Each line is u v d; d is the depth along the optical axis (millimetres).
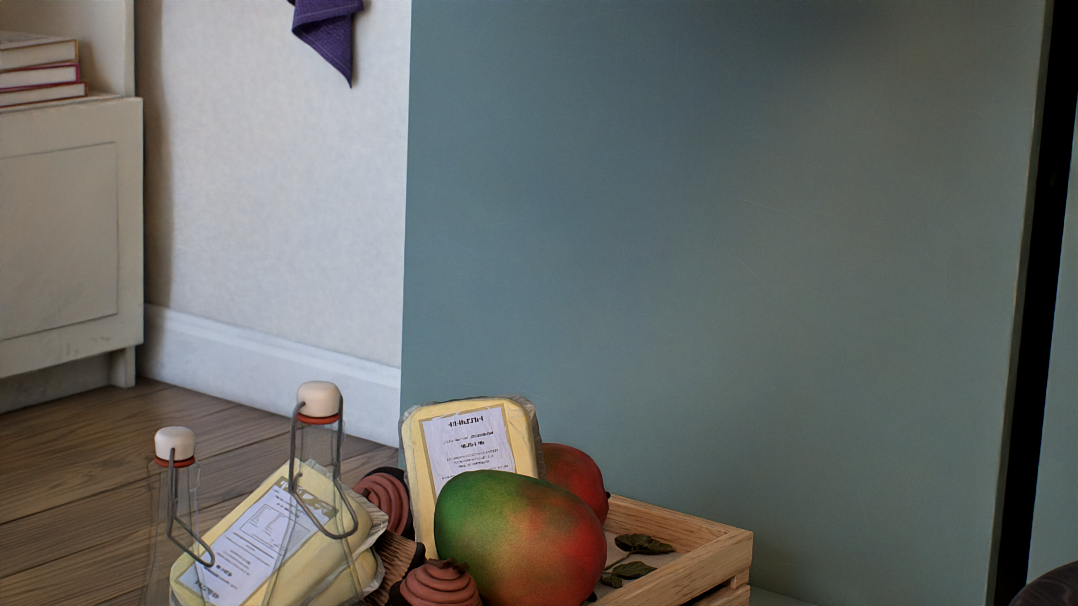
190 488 2552
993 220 1529
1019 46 1495
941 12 1525
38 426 2755
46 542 2362
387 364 2735
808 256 1624
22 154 2685
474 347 1834
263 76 2776
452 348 1849
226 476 2599
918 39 1539
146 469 2610
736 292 1668
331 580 1383
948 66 1529
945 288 1561
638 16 1677
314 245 2775
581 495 1528
